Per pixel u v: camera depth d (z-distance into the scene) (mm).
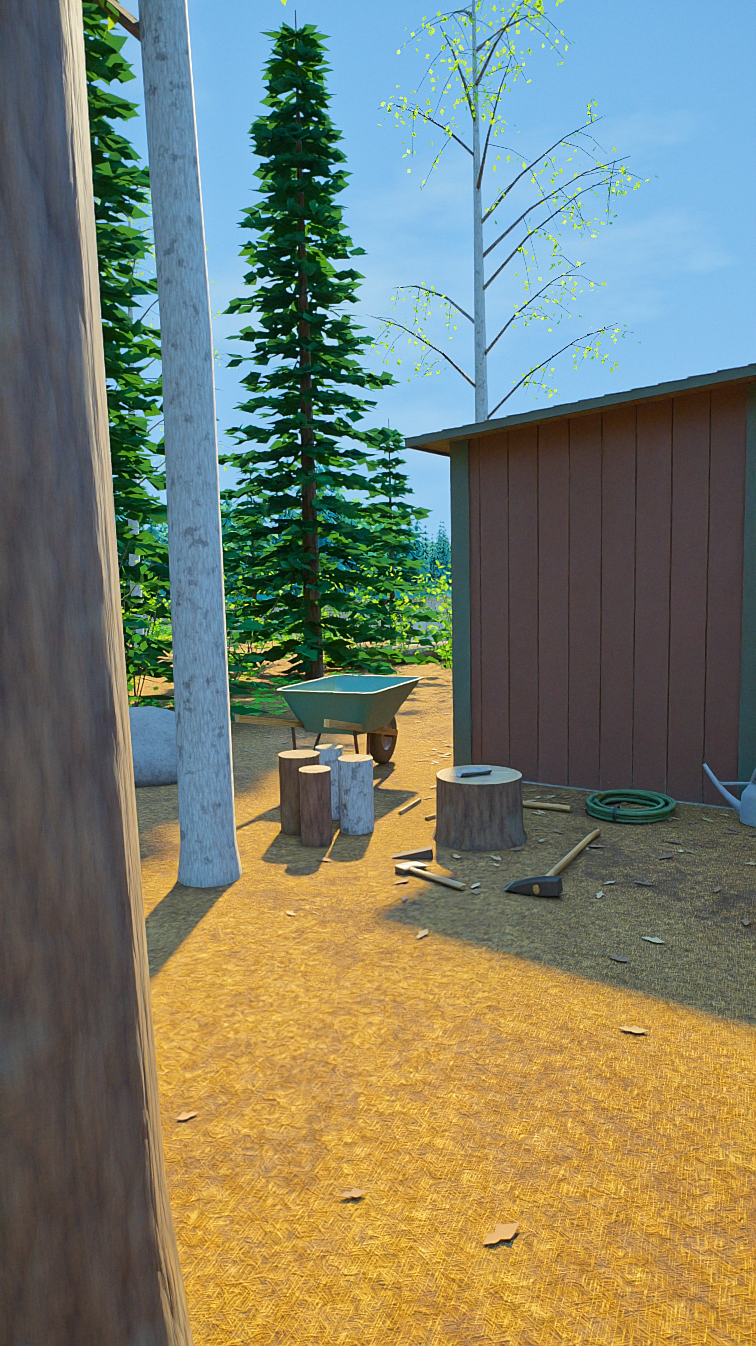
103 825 787
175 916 3073
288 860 3683
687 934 2818
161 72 3027
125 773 853
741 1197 1602
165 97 3039
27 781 701
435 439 4919
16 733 692
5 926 701
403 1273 1444
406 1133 1822
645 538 4478
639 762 4623
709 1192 1619
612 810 4144
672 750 4509
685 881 3316
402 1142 1793
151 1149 887
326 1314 1364
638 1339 1302
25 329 678
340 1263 1469
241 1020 2320
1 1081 710
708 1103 1899
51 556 714
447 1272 1444
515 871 3480
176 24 3023
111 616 816
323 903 3173
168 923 3009
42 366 697
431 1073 2048
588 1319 1342
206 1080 2036
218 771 3364
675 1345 1289
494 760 5158
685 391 4203
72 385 731
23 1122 726
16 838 700
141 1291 856
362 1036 2225
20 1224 732
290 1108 1920
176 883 3420
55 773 726
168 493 3276
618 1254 1473
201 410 3212
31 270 682
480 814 3754
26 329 679
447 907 3107
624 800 4477
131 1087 836
